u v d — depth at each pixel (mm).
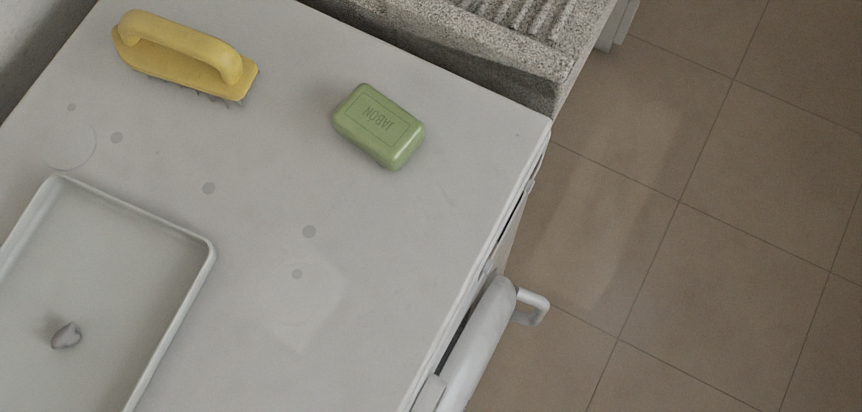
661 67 1771
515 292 1064
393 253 753
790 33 1793
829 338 1551
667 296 1588
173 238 761
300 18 848
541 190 1675
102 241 761
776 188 1663
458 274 744
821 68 1760
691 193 1664
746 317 1569
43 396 711
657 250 1622
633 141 1709
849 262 1603
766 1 1824
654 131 1716
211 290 745
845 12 1809
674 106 1736
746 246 1621
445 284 741
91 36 846
